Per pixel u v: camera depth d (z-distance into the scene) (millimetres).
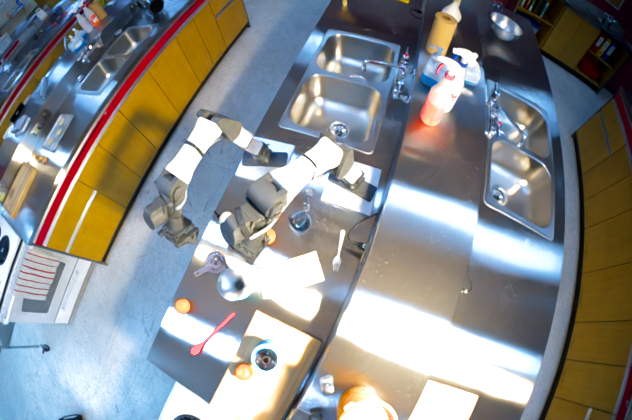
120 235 2353
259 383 866
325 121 1335
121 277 2231
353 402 571
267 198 538
